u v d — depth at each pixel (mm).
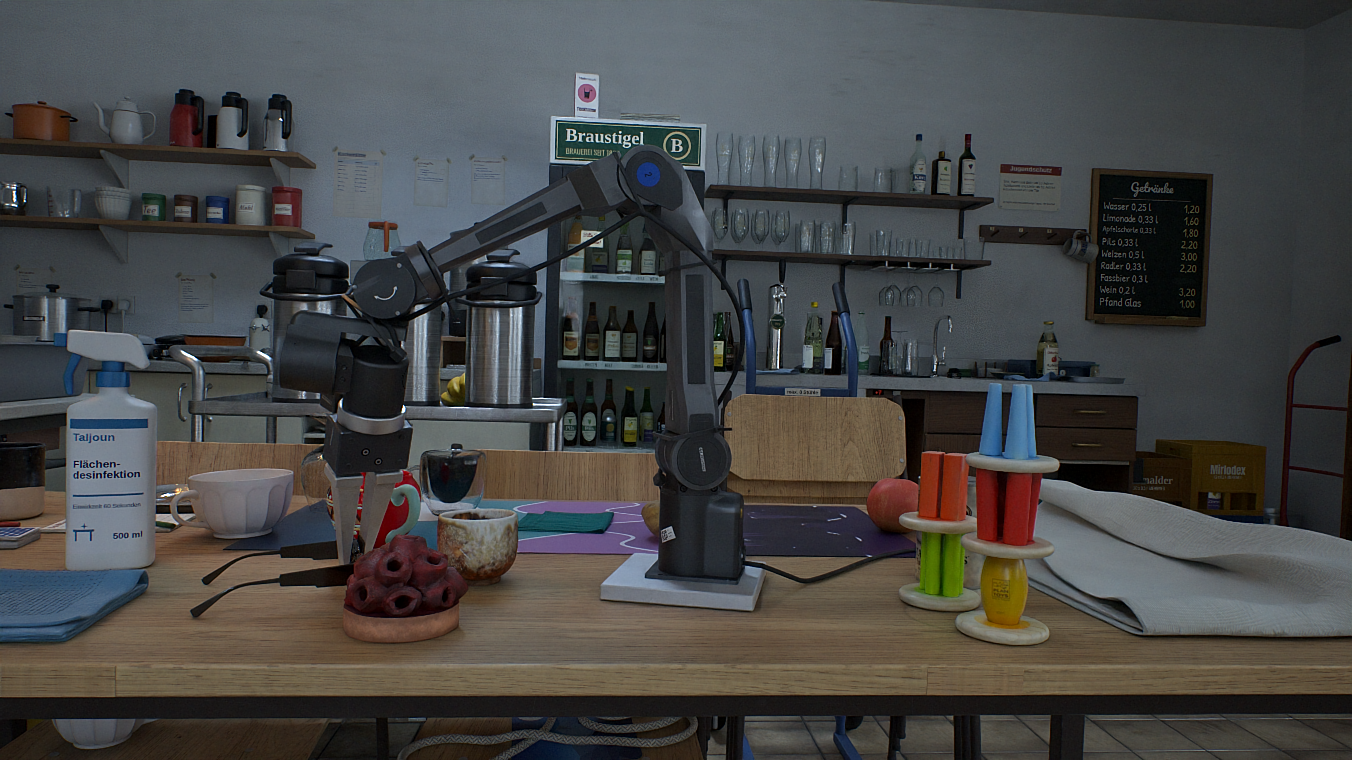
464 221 4115
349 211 4069
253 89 4017
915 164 4130
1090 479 4089
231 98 3849
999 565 814
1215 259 4426
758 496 2196
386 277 845
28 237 3958
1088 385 3718
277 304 1989
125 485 950
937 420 3716
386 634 746
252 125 4022
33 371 1725
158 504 1264
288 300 1933
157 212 3844
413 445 3558
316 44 4033
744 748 2227
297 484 1577
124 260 3968
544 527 1232
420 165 4089
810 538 1230
